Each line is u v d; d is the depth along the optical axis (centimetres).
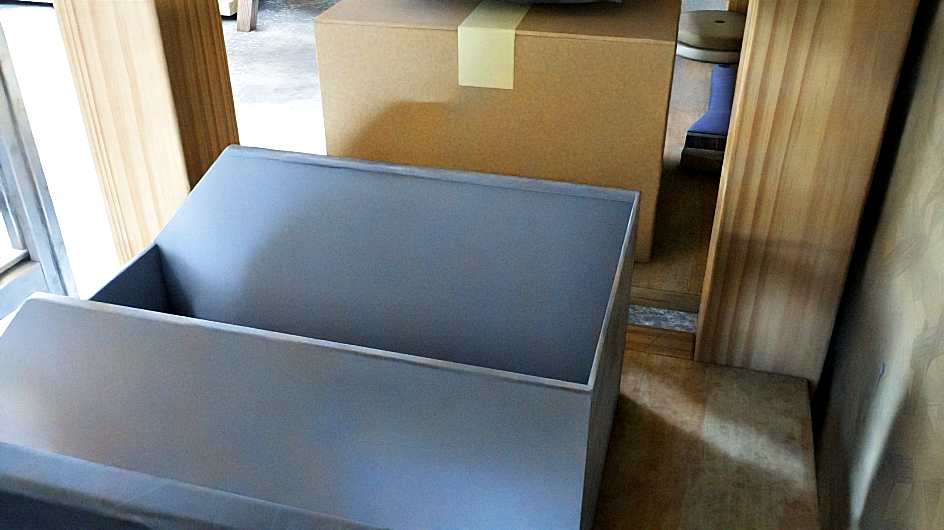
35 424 46.7
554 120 70.3
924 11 50.7
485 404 37.0
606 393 44.9
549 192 53.0
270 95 185.3
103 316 40.8
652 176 70.8
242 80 194.0
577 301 56.5
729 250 58.1
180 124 66.0
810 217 55.4
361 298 61.5
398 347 62.9
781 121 52.8
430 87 71.5
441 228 56.6
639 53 65.9
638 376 61.5
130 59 63.6
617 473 53.2
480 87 70.4
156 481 17.4
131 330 40.8
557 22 69.3
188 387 41.7
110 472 17.6
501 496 39.6
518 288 57.3
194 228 62.5
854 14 48.6
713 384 60.7
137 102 65.4
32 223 94.9
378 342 63.1
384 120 74.1
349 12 72.5
